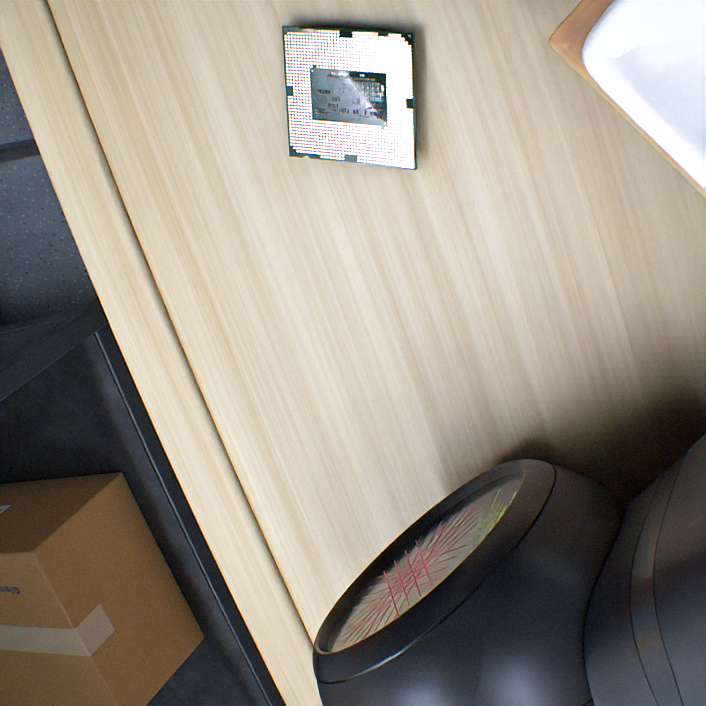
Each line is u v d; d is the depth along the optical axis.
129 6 0.312
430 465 0.340
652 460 0.306
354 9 0.284
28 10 0.328
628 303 0.289
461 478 0.337
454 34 0.276
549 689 0.242
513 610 0.246
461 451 0.333
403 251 0.311
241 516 0.385
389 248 0.312
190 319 0.355
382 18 0.282
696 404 0.293
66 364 1.421
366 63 0.284
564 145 0.277
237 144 0.318
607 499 0.276
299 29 0.288
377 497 0.355
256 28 0.298
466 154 0.290
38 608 1.357
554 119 0.275
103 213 0.351
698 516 0.225
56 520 1.379
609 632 0.237
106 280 0.363
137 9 0.312
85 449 1.479
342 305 0.328
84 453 1.483
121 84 0.326
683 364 0.289
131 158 0.337
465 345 0.316
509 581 0.249
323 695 0.278
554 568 0.251
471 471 0.335
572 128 0.274
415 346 0.323
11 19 0.333
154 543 1.494
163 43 0.313
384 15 0.281
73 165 0.348
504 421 0.322
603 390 0.303
